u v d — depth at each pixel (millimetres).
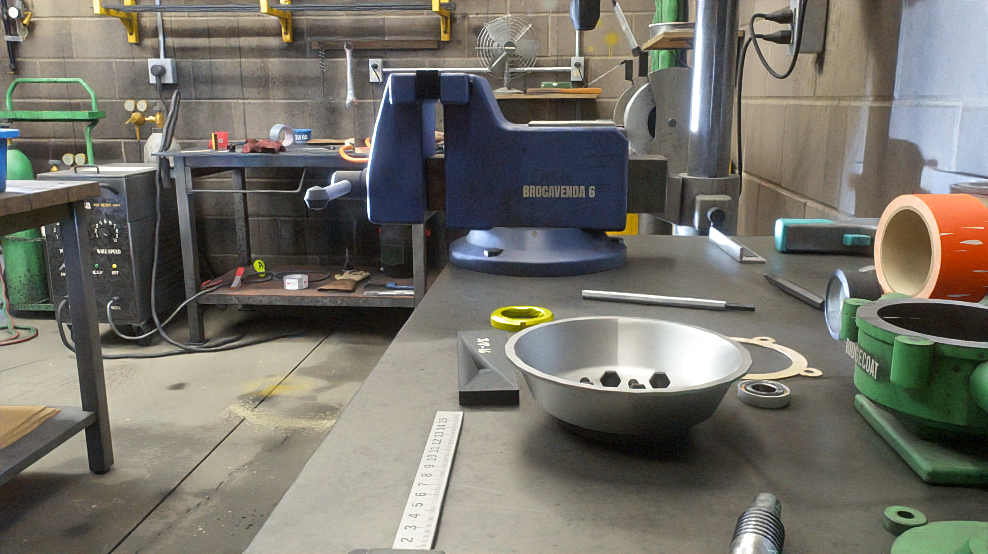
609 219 872
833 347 601
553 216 877
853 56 1412
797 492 382
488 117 860
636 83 2142
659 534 345
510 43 3730
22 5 4040
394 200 893
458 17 3907
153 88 4119
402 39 3954
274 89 4064
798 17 1557
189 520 2093
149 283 3527
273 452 2487
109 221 3359
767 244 1019
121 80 4125
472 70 3925
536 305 725
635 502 372
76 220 2187
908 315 457
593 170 862
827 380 532
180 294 3812
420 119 873
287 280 3593
